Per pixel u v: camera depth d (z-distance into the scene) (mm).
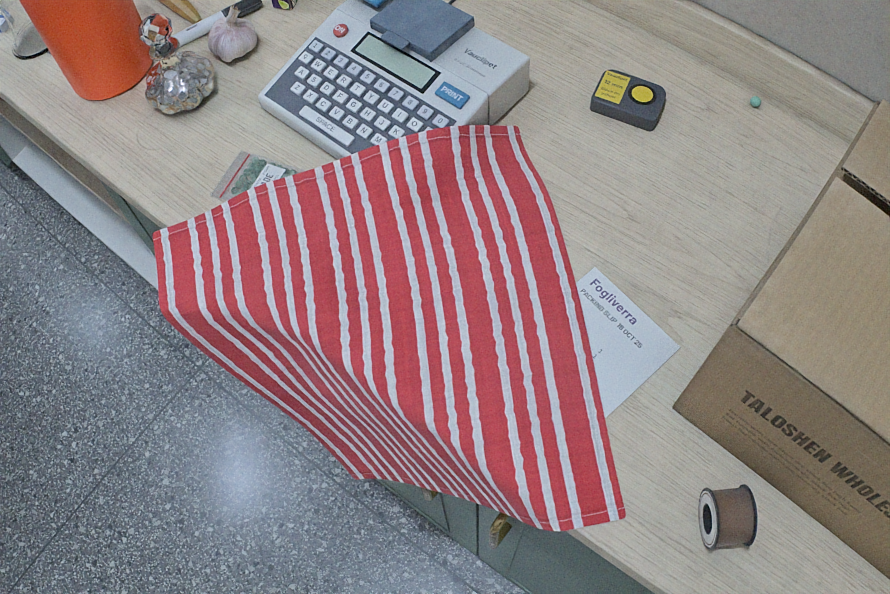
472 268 656
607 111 720
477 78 686
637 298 637
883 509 452
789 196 677
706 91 739
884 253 434
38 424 1568
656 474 568
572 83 750
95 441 1545
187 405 1574
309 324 636
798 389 436
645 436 582
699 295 635
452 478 662
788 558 530
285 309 644
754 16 684
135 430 1553
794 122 718
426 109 680
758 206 673
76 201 1709
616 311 631
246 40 770
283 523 1452
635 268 650
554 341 621
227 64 790
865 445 420
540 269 652
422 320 636
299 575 1405
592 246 662
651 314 629
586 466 573
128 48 744
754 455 541
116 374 1615
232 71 785
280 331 656
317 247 674
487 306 639
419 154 669
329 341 629
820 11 623
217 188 713
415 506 1300
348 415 719
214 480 1497
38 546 1441
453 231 674
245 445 1529
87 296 1711
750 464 556
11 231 1817
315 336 634
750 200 677
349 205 686
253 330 670
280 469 1503
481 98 677
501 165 695
